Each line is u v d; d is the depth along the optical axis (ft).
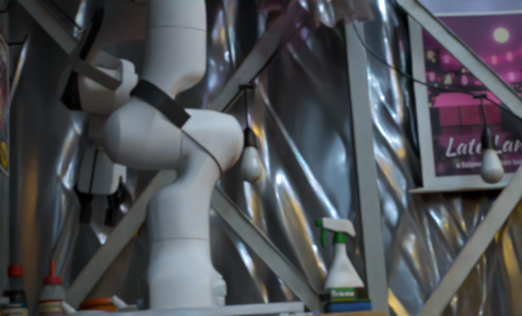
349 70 9.941
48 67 15.120
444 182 9.853
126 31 7.508
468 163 9.894
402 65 11.208
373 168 9.699
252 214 10.802
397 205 10.822
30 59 15.152
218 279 6.530
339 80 11.167
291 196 10.849
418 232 10.750
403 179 10.892
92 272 9.405
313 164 10.935
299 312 5.884
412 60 10.150
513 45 10.197
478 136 9.955
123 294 14.291
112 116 6.602
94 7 15.353
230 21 11.340
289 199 10.841
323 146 10.983
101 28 7.543
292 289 9.401
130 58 15.152
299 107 11.092
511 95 9.857
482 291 10.596
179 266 6.240
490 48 10.187
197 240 6.460
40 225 14.535
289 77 11.177
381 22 11.333
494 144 9.493
